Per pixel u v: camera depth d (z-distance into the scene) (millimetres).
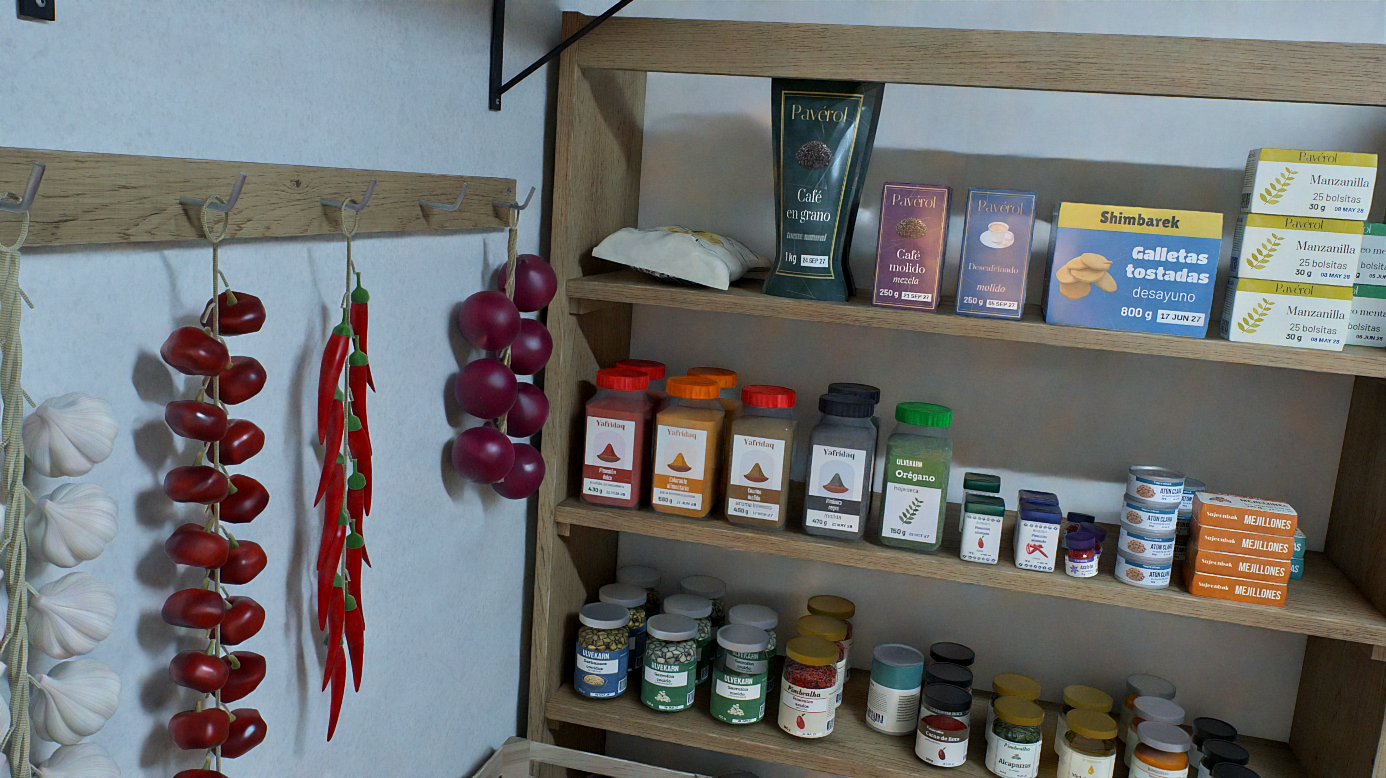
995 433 1716
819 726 1552
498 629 1554
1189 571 1407
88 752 739
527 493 1408
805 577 1830
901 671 1588
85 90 743
